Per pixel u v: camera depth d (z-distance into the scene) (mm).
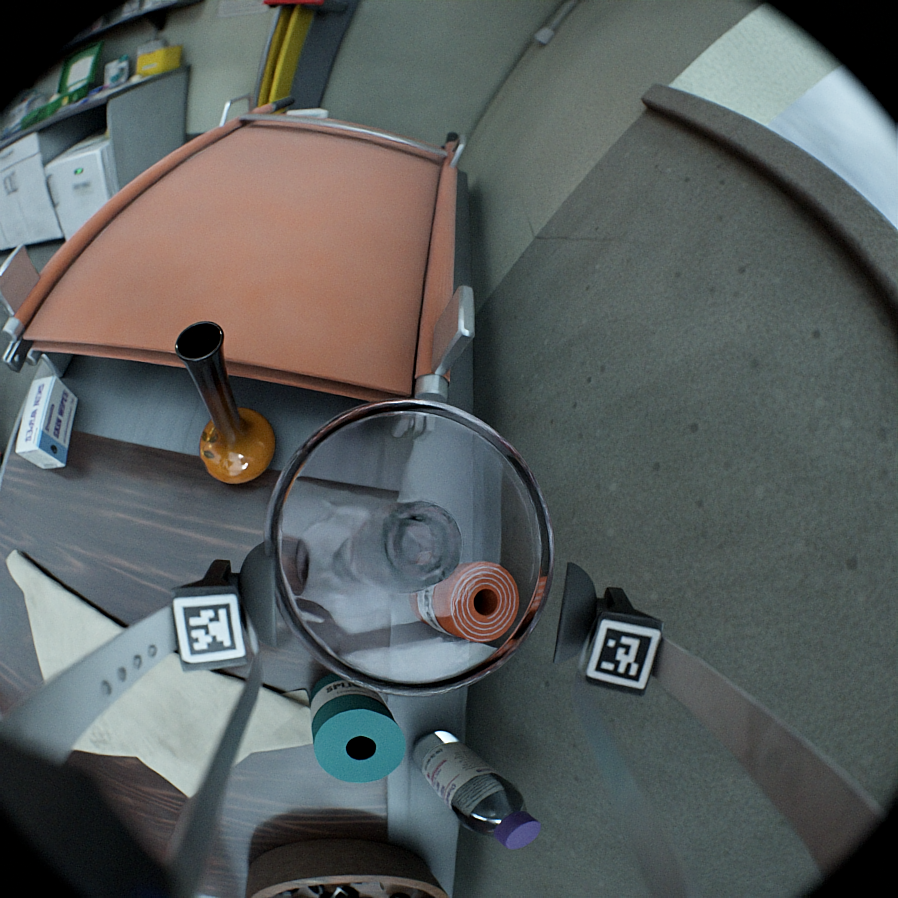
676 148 169
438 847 229
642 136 206
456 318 237
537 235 433
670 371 215
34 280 113
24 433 147
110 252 193
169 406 294
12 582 127
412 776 267
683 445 199
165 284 220
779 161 68
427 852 221
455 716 315
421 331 305
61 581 174
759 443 141
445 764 227
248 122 355
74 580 185
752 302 141
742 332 152
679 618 173
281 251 287
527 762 254
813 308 96
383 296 319
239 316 247
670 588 187
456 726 310
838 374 86
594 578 259
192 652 59
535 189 451
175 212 243
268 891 87
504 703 324
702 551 170
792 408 119
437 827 244
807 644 82
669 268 210
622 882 80
